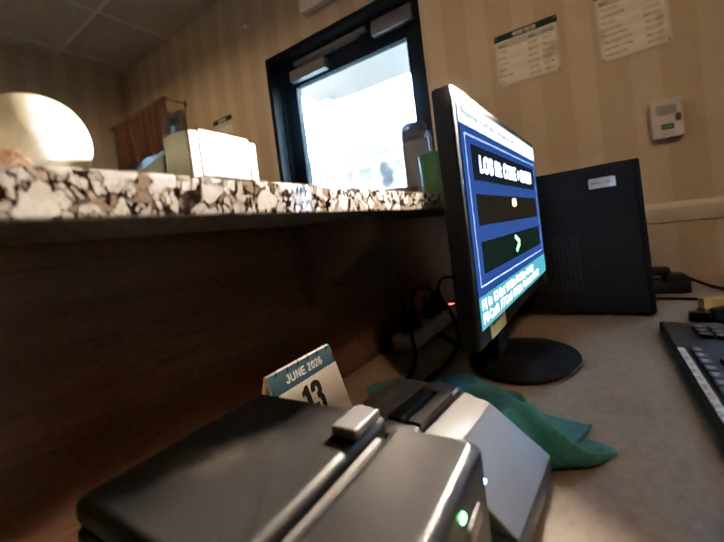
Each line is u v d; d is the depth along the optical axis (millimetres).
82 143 323
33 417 311
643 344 642
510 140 639
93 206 212
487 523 210
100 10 2262
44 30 2388
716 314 702
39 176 193
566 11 1304
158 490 198
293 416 263
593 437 401
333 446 219
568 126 1333
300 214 368
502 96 1447
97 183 215
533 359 596
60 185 200
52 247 332
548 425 364
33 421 311
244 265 504
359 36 1900
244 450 227
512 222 599
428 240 1028
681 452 360
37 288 321
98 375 353
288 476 196
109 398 358
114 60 2838
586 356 621
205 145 359
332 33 1896
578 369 565
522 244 645
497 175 544
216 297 464
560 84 1334
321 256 575
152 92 2836
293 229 589
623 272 810
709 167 1136
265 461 212
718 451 355
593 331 741
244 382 488
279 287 554
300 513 175
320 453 213
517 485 290
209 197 275
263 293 527
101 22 2379
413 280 928
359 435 222
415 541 152
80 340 343
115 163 2952
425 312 876
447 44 1547
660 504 302
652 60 1187
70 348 336
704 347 553
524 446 331
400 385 403
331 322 647
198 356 438
